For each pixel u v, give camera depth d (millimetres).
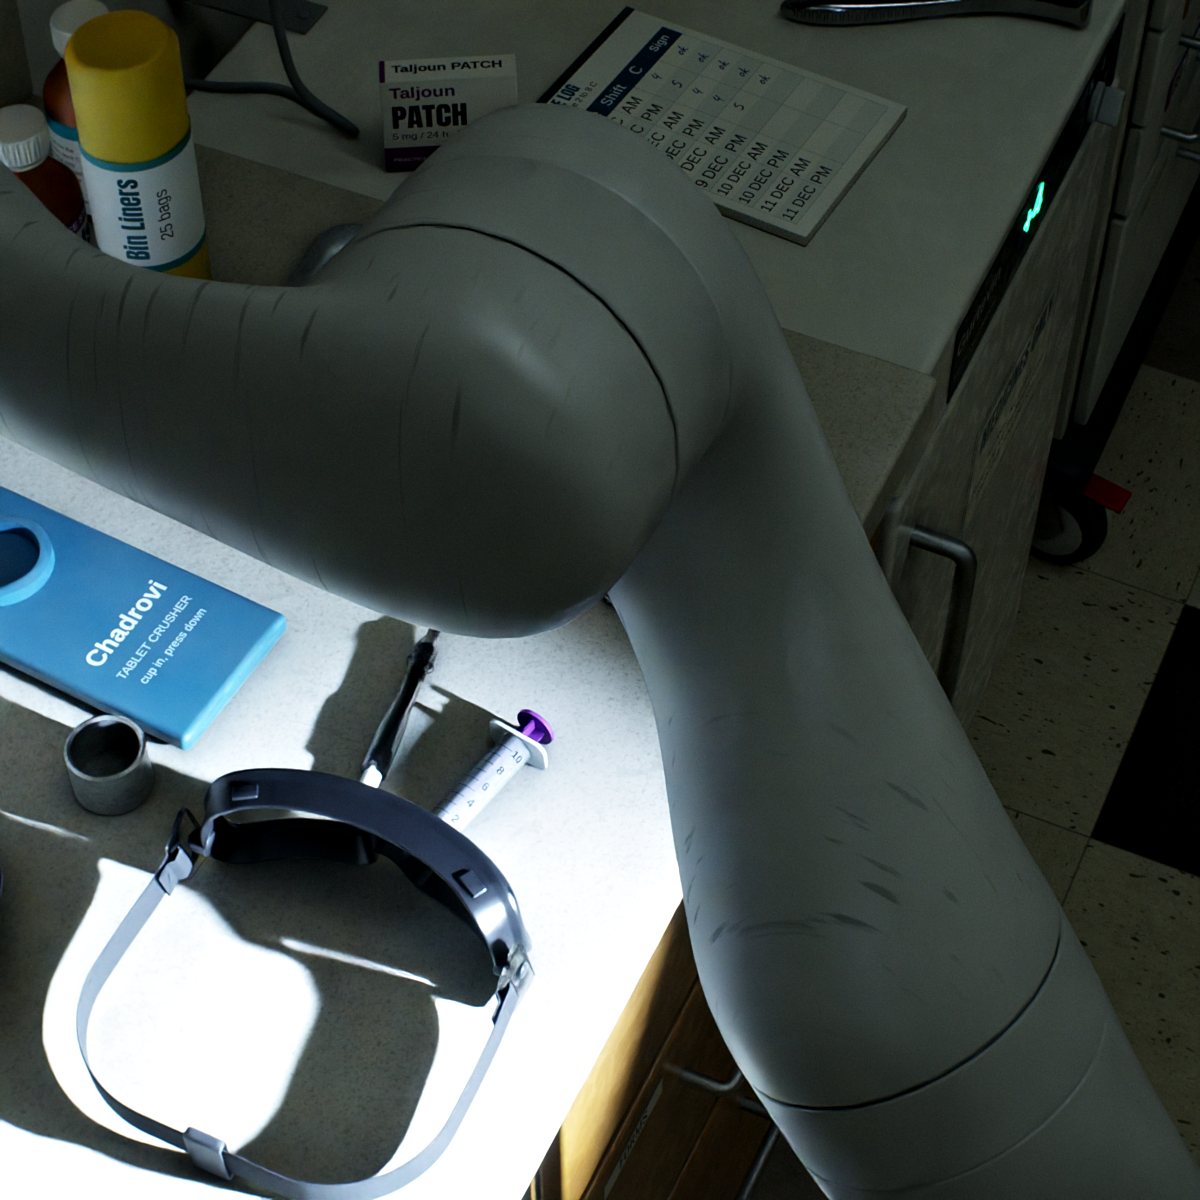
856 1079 604
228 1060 1135
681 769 624
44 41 1603
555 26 1704
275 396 520
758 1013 612
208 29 1801
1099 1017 634
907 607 1706
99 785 1200
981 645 2142
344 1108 1120
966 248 1563
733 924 613
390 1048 1140
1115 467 2590
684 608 608
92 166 1329
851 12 1693
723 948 618
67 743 1210
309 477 527
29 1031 1143
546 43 1692
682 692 616
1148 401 2651
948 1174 617
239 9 1713
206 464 541
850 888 596
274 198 1509
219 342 522
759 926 607
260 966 1167
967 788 605
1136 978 2199
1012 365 1787
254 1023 1147
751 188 1584
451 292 507
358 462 518
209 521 556
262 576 1319
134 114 1294
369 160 1614
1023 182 1605
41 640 1270
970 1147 613
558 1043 1142
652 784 1235
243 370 521
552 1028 1147
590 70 1659
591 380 509
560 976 1165
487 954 1172
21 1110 1116
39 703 1264
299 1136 1110
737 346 557
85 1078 1127
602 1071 1302
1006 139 1631
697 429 545
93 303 537
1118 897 2253
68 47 1291
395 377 505
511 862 1205
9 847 1208
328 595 1311
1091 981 637
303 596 1310
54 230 554
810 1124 623
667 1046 1450
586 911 1188
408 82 1550
